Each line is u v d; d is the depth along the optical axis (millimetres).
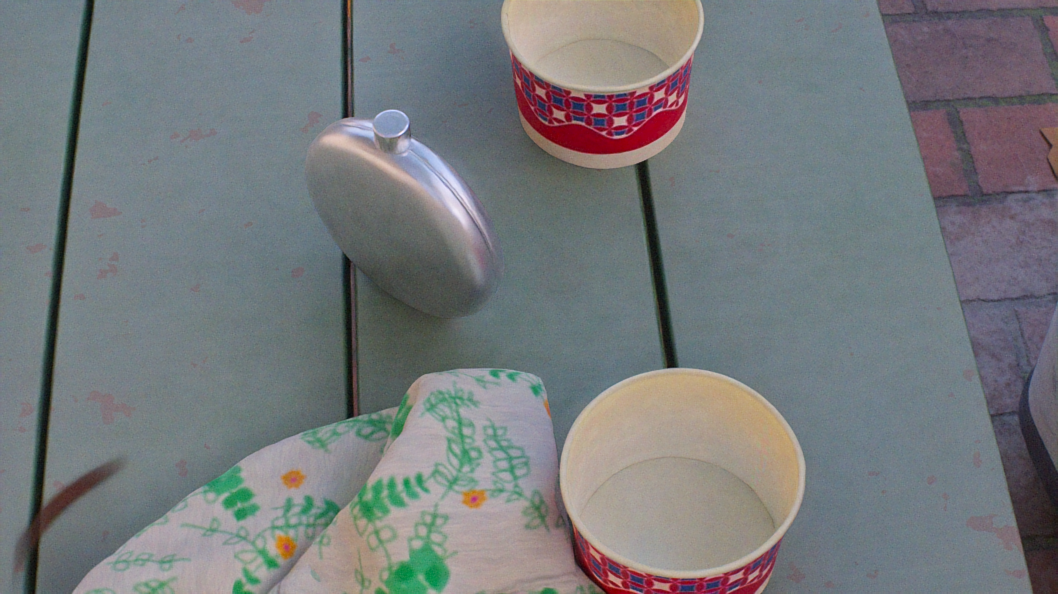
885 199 816
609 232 806
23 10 903
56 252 809
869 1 894
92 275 796
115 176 831
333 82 865
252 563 684
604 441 703
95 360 768
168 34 888
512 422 703
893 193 818
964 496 720
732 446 712
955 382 754
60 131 850
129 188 827
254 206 819
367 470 721
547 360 765
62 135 849
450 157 835
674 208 814
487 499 671
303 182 827
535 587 669
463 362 765
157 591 670
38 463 744
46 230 813
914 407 747
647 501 716
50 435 744
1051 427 1476
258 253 802
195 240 807
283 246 804
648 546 704
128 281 794
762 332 772
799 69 866
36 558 724
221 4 900
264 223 812
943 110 1859
